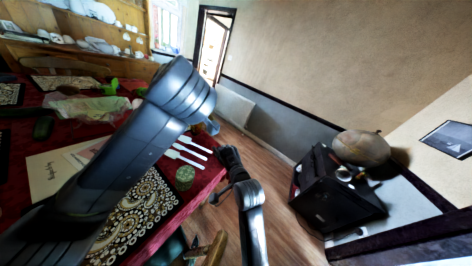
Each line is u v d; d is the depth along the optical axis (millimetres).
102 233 315
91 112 583
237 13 1855
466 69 905
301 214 1235
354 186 968
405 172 876
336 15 1234
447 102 927
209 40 5404
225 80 2352
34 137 440
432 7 921
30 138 460
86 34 1447
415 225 673
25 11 1115
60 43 1217
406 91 1096
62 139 495
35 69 865
